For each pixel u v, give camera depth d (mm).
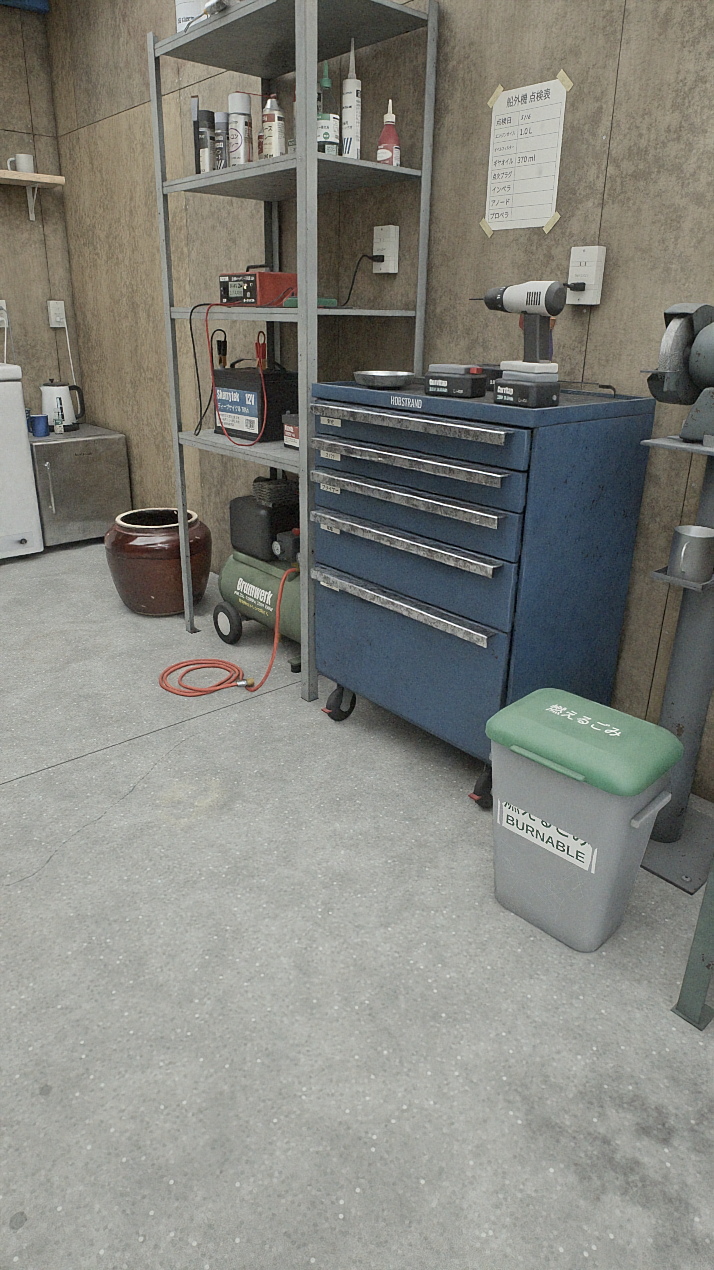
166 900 1520
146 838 1697
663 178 1599
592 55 1646
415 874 1604
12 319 3692
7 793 1844
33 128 3508
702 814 1799
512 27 1767
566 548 1621
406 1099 1139
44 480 3525
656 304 1674
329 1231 969
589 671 1843
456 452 1580
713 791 1845
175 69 2771
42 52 3439
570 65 1688
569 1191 1019
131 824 1743
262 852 1661
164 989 1319
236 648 2664
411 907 1514
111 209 3352
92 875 1582
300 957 1391
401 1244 957
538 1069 1188
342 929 1456
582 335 1823
